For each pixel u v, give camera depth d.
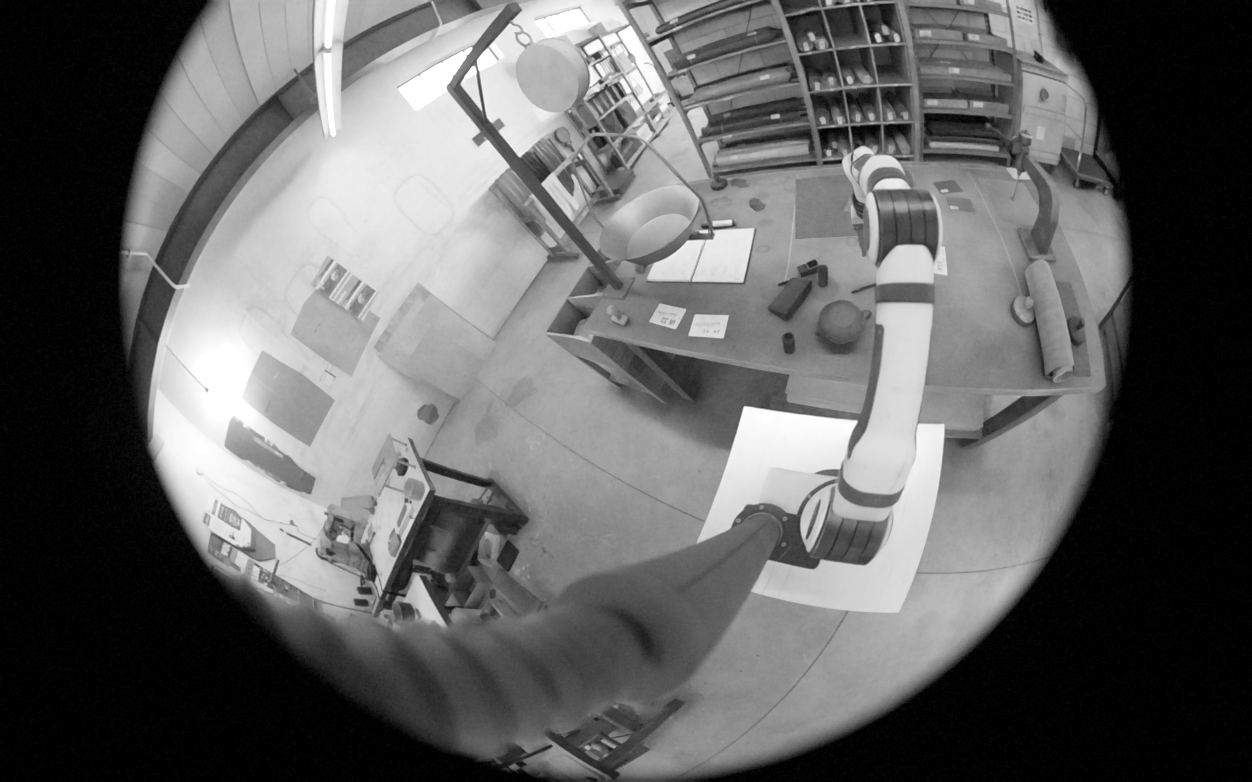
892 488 0.133
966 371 0.314
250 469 0.747
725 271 0.842
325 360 1.644
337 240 1.735
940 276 0.453
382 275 2.090
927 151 1.399
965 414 0.534
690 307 0.835
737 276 0.806
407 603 0.518
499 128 2.855
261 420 1.018
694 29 1.962
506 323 3.068
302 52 0.651
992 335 0.297
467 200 2.696
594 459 1.541
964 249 0.431
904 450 0.138
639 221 0.794
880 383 0.170
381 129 1.893
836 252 0.678
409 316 2.286
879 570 0.212
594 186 4.057
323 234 1.626
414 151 2.194
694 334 0.767
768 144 2.303
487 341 2.845
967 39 0.537
